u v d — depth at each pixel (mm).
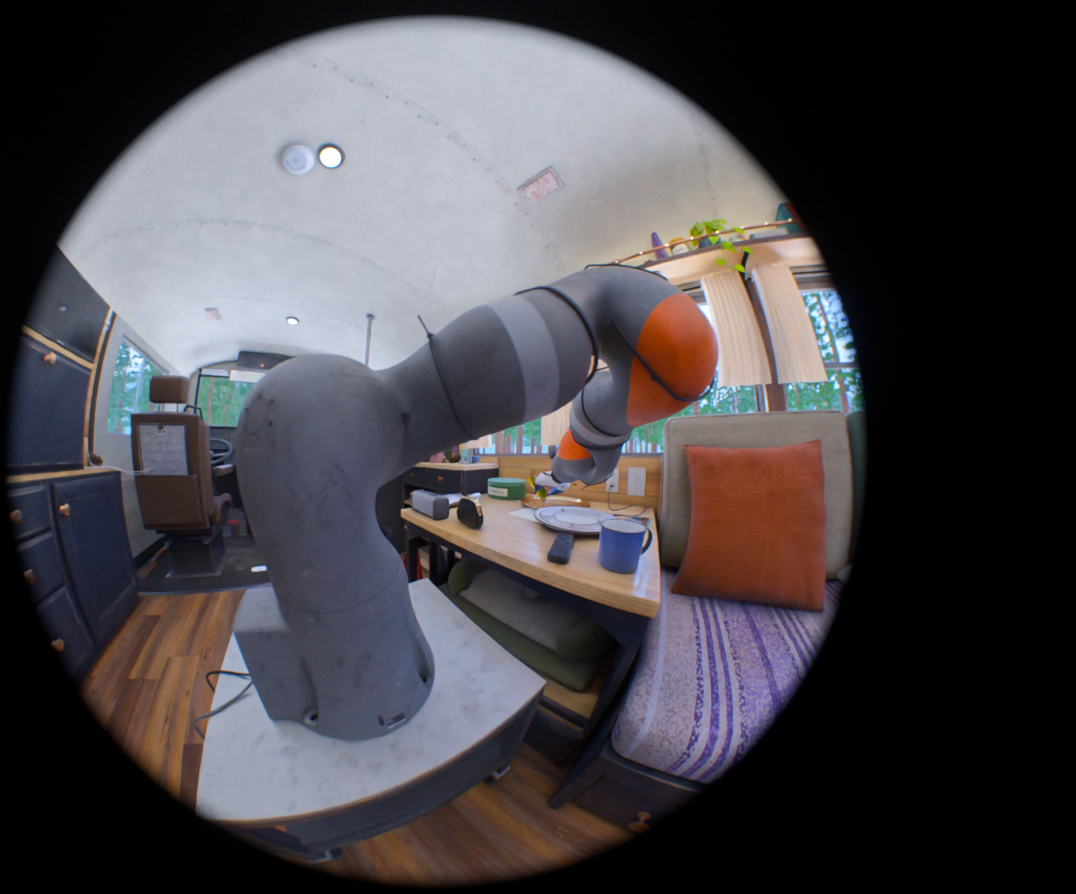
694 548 301
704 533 288
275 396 132
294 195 486
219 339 1331
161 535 968
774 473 165
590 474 466
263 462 127
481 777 156
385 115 243
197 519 790
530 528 545
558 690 331
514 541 465
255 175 325
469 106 215
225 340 1386
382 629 184
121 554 374
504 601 628
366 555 174
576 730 217
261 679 132
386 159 417
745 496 221
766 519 163
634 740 85
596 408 296
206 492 856
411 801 107
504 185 502
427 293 1186
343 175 457
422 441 239
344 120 235
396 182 522
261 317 1281
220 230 485
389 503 1531
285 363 155
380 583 187
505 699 185
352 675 154
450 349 177
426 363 207
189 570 813
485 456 1322
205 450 847
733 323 300
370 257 928
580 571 308
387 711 151
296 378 140
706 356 114
